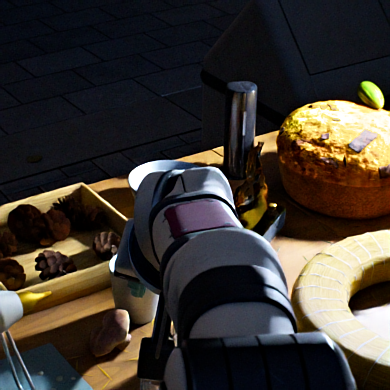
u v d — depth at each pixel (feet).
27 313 3.728
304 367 1.159
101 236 4.020
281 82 6.632
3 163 10.441
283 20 6.623
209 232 1.466
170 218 1.801
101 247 4.015
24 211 4.141
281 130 4.532
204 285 1.362
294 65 6.565
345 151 4.285
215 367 1.151
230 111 4.564
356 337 3.390
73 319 3.726
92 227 4.234
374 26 6.982
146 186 2.068
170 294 1.446
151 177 2.088
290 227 4.344
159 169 4.567
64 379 3.404
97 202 4.301
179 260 1.454
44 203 4.324
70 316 3.741
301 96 6.542
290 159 4.422
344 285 3.707
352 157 4.266
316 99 6.566
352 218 4.393
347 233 4.311
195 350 1.178
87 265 4.010
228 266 1.389
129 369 3.481
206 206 1.836
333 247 3.899
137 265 2.334
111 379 3.424
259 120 6.951
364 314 3.797
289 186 4.483
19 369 3.441
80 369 3.471
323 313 3.512
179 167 4.569
